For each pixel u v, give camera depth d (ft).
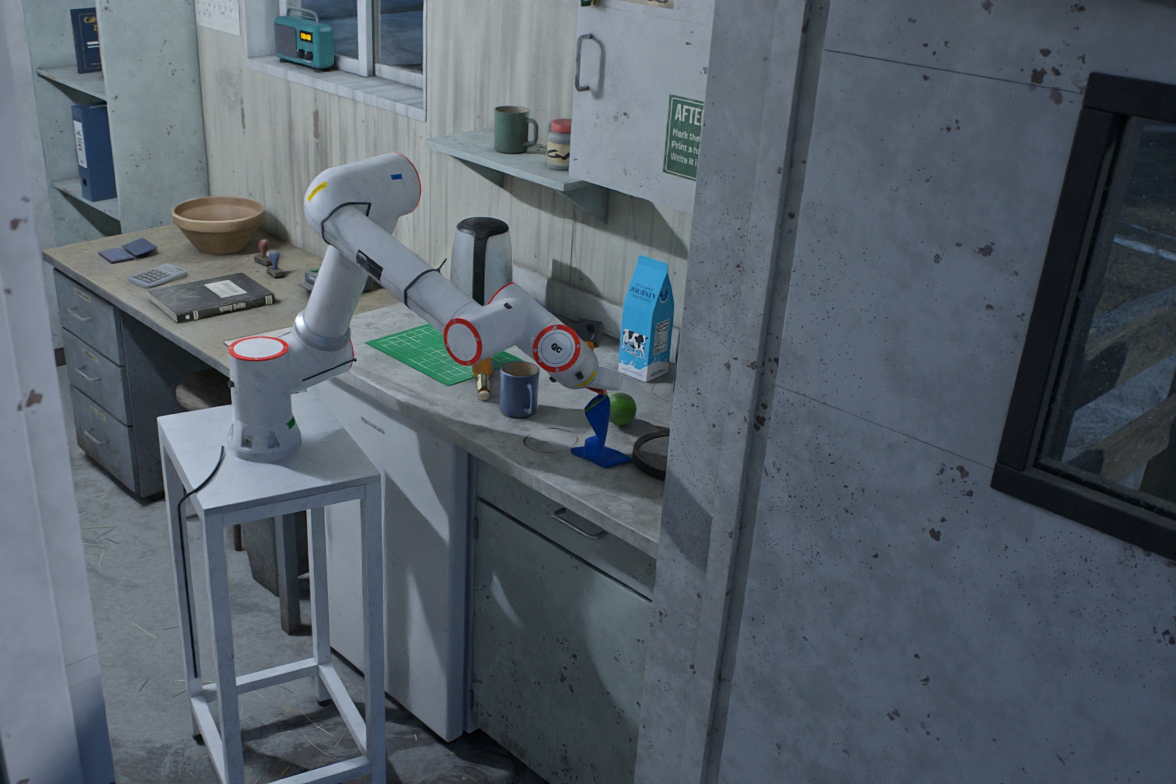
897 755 5.275
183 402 11.636
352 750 9.555
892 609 5.069
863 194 4.608
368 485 7.775
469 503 8.663
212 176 13.752
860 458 4.966
